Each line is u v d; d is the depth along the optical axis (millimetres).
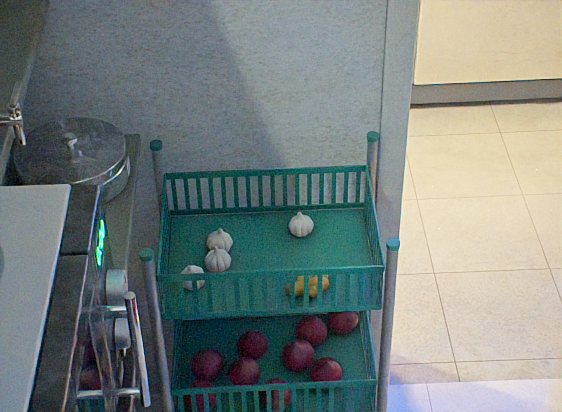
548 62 3052
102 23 1605
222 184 1760
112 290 1104
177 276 1544
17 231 1035
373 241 1688
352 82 1699
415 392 2292
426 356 2374
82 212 1060
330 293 1644
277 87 1698
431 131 3066
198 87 1691
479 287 2548
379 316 2054
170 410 1725
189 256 1717
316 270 1551
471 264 2613
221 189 1767
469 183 2870
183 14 1601
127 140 1698
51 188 1088
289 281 1667
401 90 1698
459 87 3103
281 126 1751
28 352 909
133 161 1653
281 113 1733
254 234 1759
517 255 2638
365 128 1763
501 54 3025
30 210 1060
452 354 2378
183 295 1573
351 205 1805
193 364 1839
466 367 2347
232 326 1958
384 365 1676
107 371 1101
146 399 1115
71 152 1571
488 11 2929
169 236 1837
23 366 896
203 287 1659
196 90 1694
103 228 1103
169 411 1726
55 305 956
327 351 1906
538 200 2808
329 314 1927
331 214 1797
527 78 3085
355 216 1792
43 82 1670
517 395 2284
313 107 1728
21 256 1006
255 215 1798
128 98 1698
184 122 1735
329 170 1751
